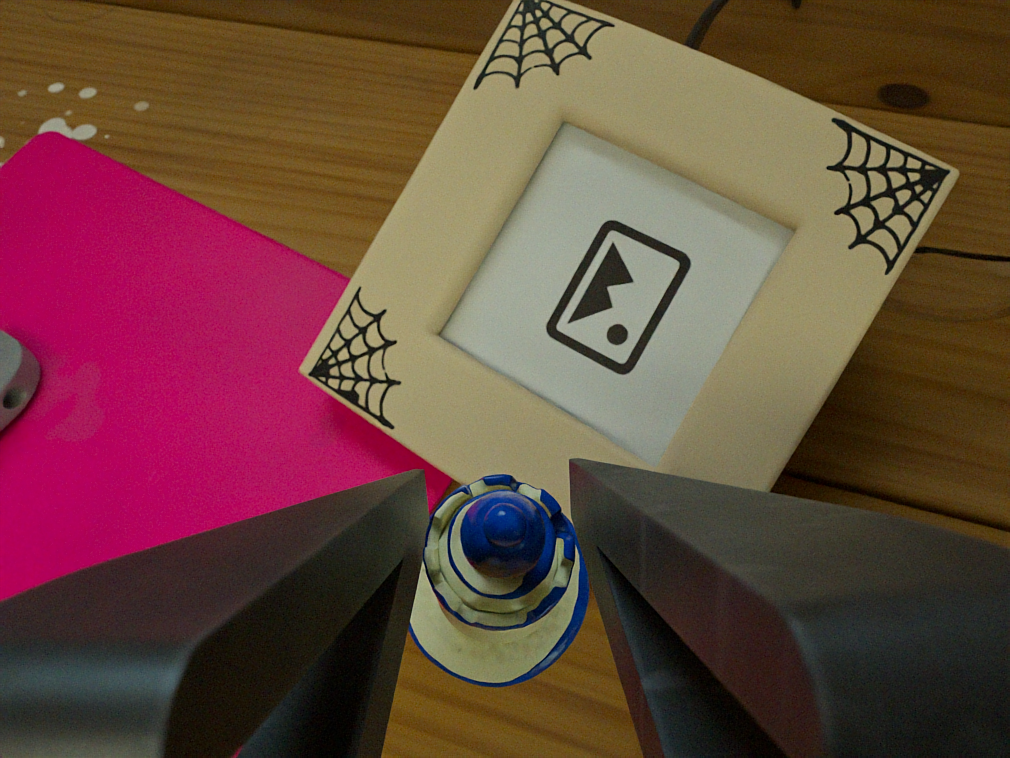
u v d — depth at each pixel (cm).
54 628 5.3
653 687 8.8
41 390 30.1
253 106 36.3
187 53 38.6
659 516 7.7
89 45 39.9
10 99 38.7
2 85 39.3
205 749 5.1
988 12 33.4
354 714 8.8
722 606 5.9
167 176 34.9
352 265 31.3
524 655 14.8
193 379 29.4
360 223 32.3
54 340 31.1
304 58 37.4
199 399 29.0
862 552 5.9
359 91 35.9
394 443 27.2
